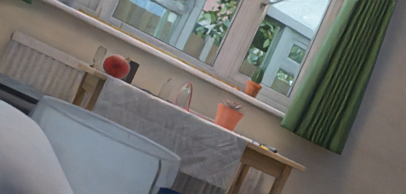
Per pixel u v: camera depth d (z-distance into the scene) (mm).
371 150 3246
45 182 776
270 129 3011
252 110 2963
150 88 2772
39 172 788
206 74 2907
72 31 2615
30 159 805
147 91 2140
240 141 2261
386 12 3038
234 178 2747
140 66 2742
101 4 2764
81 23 2624
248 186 2903
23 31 2542
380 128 3248
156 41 2876
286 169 2392
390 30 3187
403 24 3213
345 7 2958
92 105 2093
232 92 2879
